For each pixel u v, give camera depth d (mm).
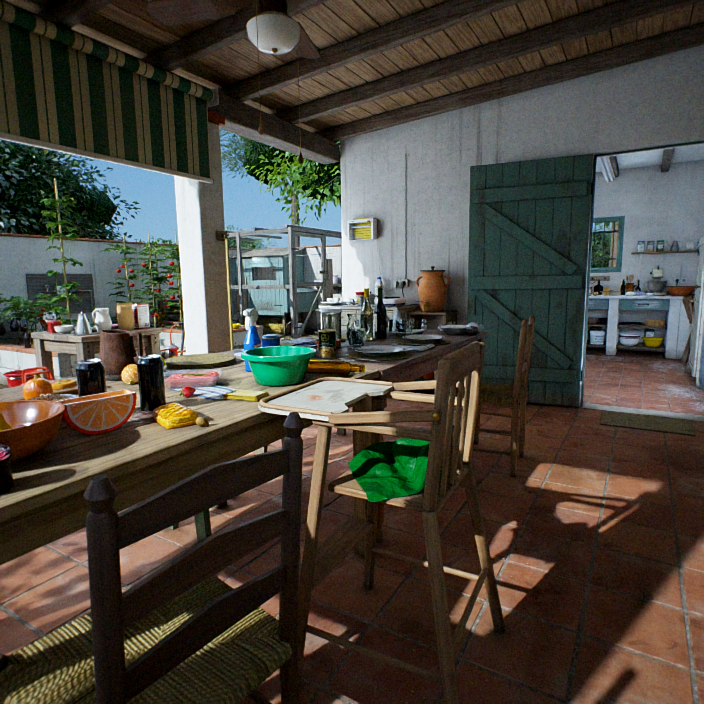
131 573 1843
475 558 1905
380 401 1514
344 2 2755
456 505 2351
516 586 1729
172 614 959
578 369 3998
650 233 6803
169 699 758
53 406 1068
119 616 588
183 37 3009
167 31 2932
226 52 3223
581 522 2170
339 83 3807
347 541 1517
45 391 1393
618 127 3662
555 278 3949
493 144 4145
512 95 4017
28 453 932
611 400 4292
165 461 1085
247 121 3792
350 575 1808
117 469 942
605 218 7064
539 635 1491
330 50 3229
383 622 1558
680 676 1330
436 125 4379
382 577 1793
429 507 1117
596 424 3599
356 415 1152
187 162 3250
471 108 4201
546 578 1772
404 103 4299
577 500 2385
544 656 1408
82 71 2619
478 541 1452
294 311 8185
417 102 4295
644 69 3532
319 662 1399
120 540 582
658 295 6617
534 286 4019
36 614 1622
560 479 2633
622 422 3600
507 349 4191
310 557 1264
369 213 4848
